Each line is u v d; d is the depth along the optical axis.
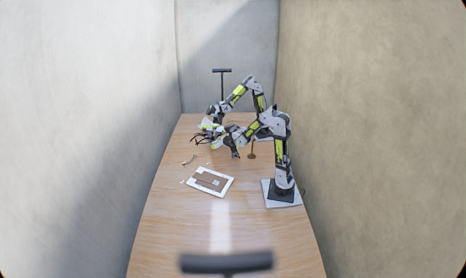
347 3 0.461
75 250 0.292
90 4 0.337
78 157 0.416
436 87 0.176
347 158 0.637
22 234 0.107
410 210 0.254
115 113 0.660
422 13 0.132
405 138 0.317
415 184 0.258
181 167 1.047
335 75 0.698
